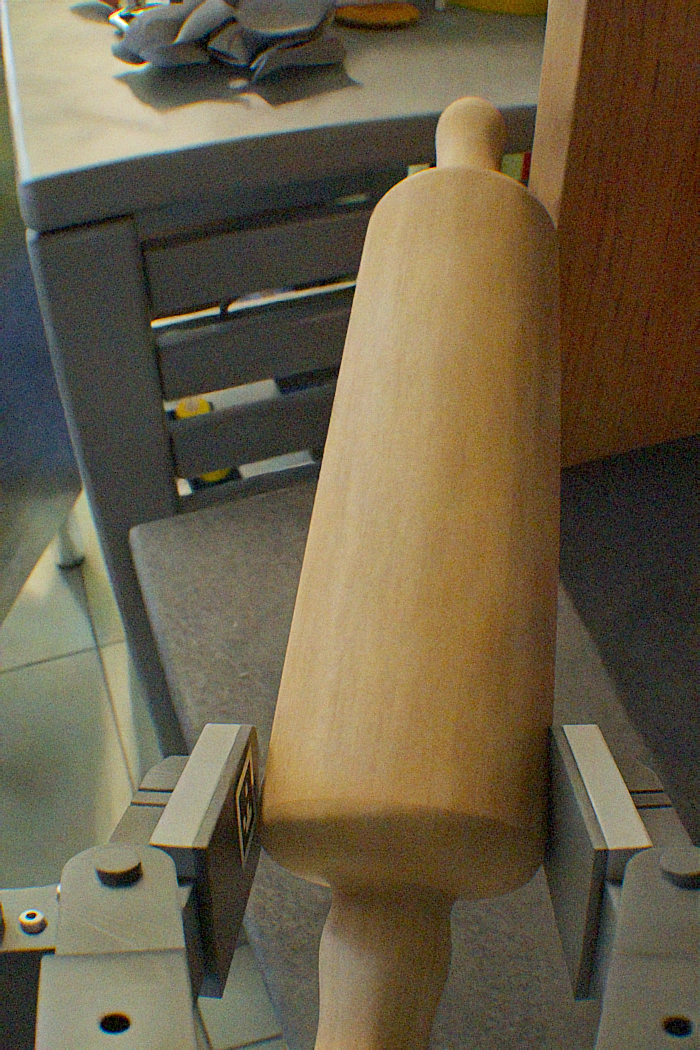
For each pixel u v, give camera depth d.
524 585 0.134
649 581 0.296
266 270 0.391
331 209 0.388
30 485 1.148
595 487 0.325
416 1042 0.109
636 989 0.063
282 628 0.282
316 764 0.119
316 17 0.387
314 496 0.321
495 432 0.145
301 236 0.385
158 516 0.465
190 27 0.379
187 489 0.873
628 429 0.329
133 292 0.371
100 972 0.067
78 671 1.274
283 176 0.357
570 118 0.228
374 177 0.964
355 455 0.148
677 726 0.258
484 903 0.223
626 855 0.095
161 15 0.380
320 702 0.125
